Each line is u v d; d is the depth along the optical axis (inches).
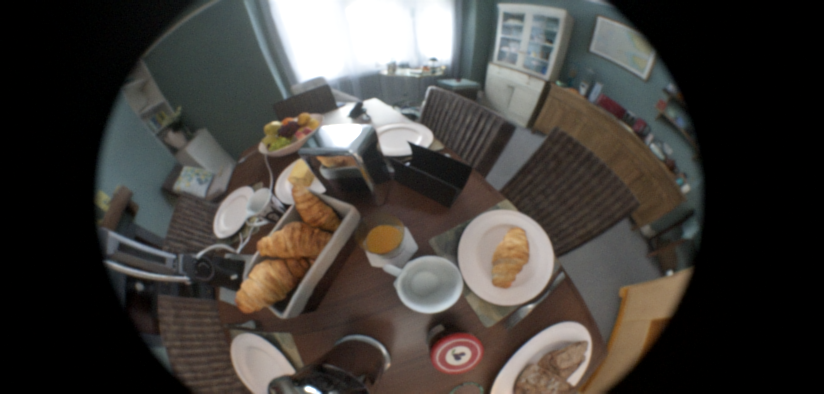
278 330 8.16
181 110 25.74
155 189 16.96
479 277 10.02
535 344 5.72
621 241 28.49
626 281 18.38
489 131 15.78
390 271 8.22
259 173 20.65
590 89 33.69
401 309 9.78
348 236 10.93
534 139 68.34
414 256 12.27
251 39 24.91
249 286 6.19
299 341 7.78
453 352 5.23
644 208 21.14
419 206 15.03
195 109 31.41
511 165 56.94
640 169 20.87
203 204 16.42
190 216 13.11
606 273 24.50
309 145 10.12
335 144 9.76
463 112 18.25
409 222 14.12
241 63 31.40
